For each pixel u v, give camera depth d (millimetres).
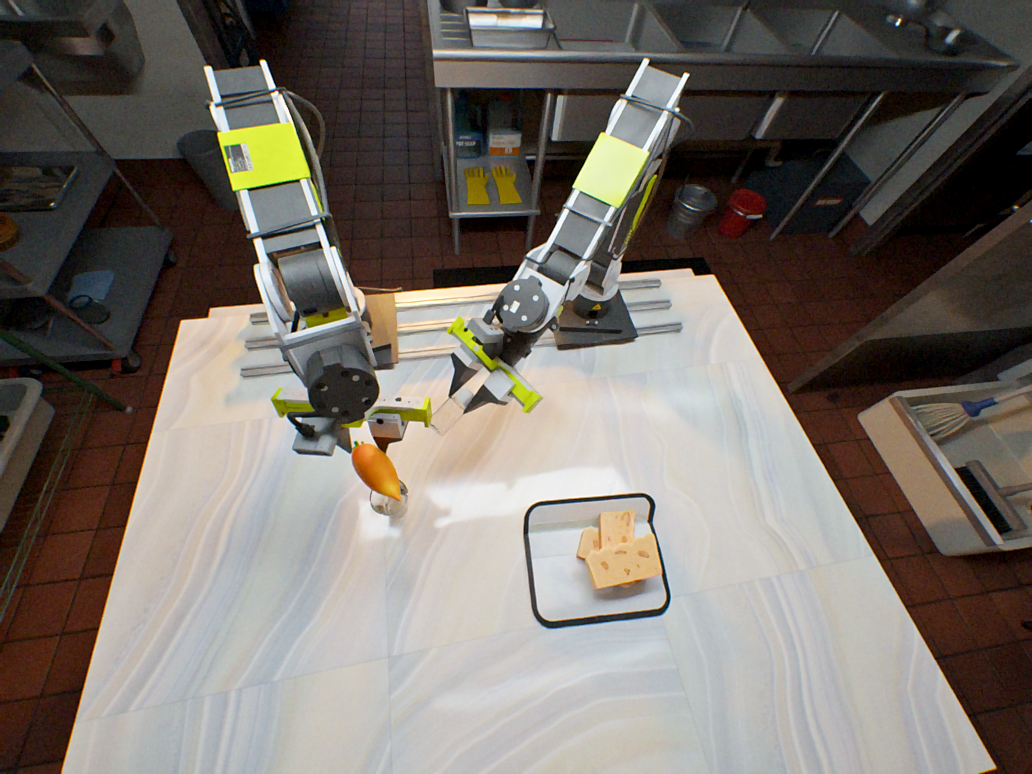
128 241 1875
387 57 3221
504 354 581
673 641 632
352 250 2148
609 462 772
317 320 411
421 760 543
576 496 735
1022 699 1344
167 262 1950
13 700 1171
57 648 1237
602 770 551
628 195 519
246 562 646
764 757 569
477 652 607
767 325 2088
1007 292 1366
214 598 618
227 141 397
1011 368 1778
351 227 2235
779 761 568
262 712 556
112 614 599
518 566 670
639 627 638
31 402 1275
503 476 744
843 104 1777
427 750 549
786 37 1943
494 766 545
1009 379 1787
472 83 1459
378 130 2712
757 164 2541
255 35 3207
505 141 2123
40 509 1424
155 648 583
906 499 1667
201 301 1917
